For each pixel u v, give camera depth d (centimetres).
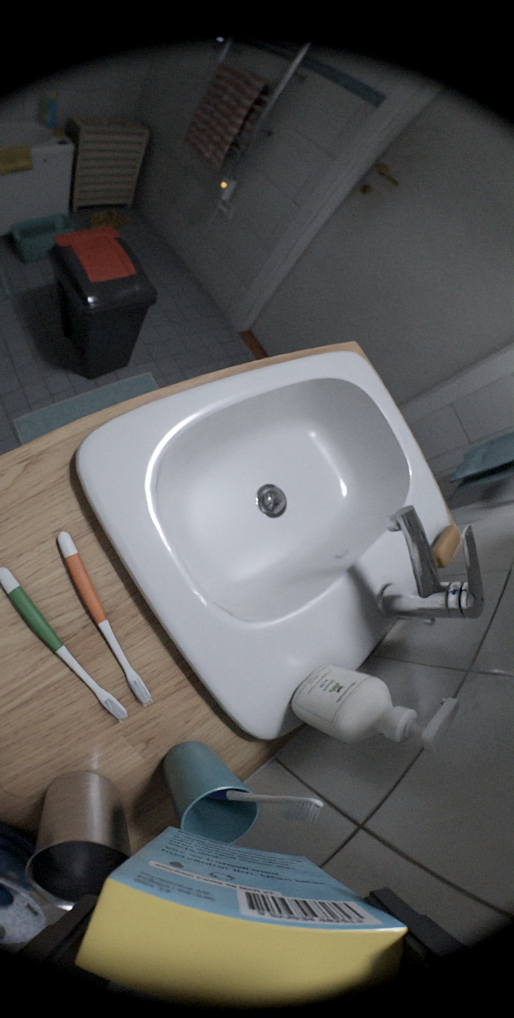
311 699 28.6
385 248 80.0
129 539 27.9
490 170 37.1
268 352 155.1
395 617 40.3
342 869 14.4
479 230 53.0
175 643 28.1
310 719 27.6
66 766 22.5
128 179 119.4
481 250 56.8
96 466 27.8
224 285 139.3
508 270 54.4
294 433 55.8
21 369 103.4
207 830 19.5
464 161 40.3
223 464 48.7
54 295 113.8
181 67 53.8
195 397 33.6
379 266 86.3
